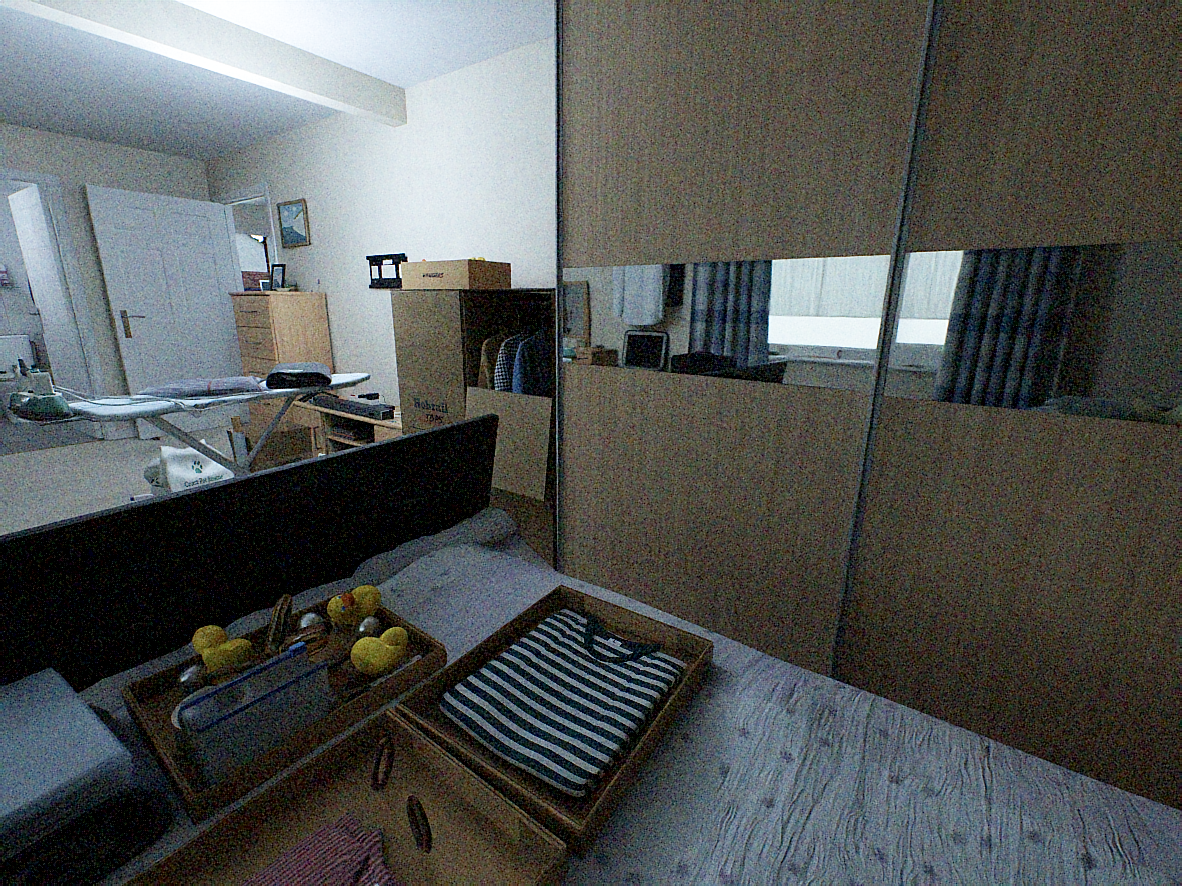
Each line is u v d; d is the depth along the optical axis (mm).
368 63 2704
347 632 960
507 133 2664
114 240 4090
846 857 582
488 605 1048
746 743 716
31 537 770
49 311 4452
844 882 556
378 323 3629
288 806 628
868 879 560
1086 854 563
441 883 548
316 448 3592
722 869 565
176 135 3926
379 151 3261
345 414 3348
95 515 836
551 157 2541
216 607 1048
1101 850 565
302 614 964
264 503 1064
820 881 557
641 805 640
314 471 1139
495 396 2306
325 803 634
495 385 2321
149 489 3287
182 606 990
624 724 725
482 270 2417
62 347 4459
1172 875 539
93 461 3839
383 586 1120
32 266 4443
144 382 4379
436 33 2394
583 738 702
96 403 1794
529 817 576
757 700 770
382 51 2572
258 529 1071
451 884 547
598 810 593
